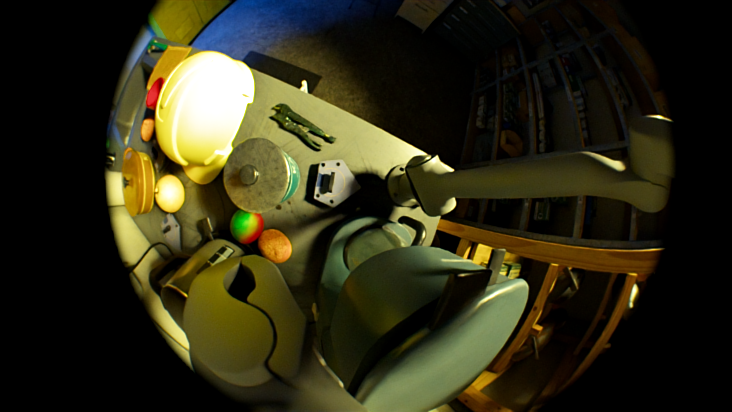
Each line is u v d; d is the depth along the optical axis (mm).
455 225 466
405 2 1323
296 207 310
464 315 67
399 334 72
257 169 184
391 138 411
